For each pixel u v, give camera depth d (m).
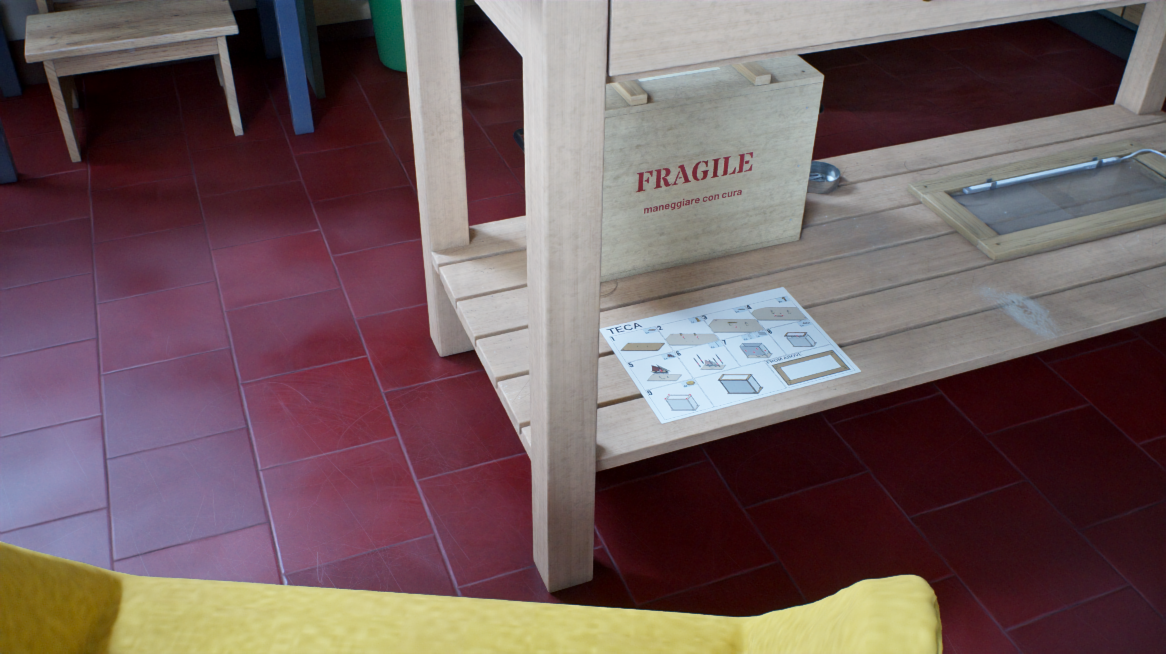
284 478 1.515
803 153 1.550
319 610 0.767
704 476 1.527
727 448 1.572
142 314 1.815
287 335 1.774
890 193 1.759
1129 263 1.604
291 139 2.314
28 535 1.425
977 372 1.714
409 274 1.916
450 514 1.465
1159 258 1.616
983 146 1.892
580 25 0.930
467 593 1.359
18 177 2.179
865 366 1.406
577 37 0.935
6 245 1.980
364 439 1.580
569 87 0.960
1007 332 1.466
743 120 1.479
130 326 1.789
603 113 0.989
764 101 1.473
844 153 2.287
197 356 1.728
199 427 1.596
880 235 1.657
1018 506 1.485
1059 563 1.404
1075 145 1.900
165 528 1.439
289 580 1.372
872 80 2.579
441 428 1.600
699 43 0.985
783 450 1.570
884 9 1.038
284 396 1.653
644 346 1.434
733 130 1.482
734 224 1.579
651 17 0.952
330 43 2.724
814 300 1.521
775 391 1.364
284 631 0.748
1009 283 1.559
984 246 1.615
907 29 1.062
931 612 0.541
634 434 1.300
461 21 2.585
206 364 1.712
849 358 1.418
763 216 1.591
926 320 1.486
